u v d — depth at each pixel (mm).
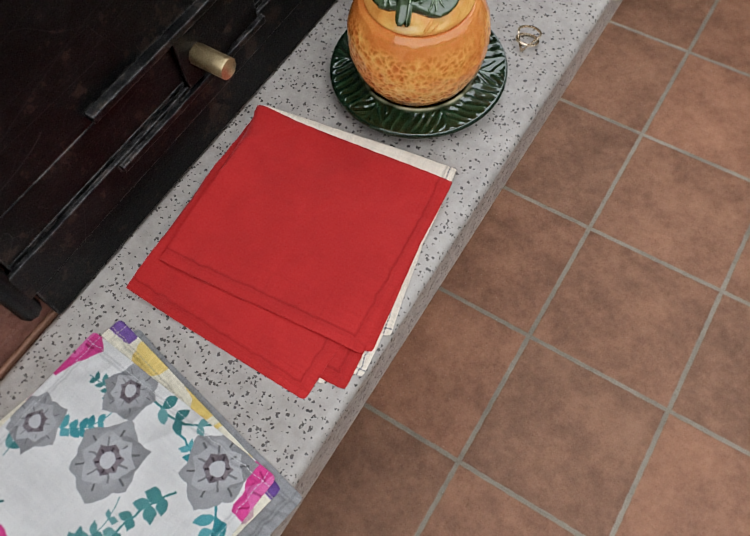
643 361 1410
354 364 467
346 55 572
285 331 477
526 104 562
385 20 481
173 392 463
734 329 1432
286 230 509
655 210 1566
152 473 439
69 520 428
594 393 1385
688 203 1571
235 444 445
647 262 1509
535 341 1438
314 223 510
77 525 427
